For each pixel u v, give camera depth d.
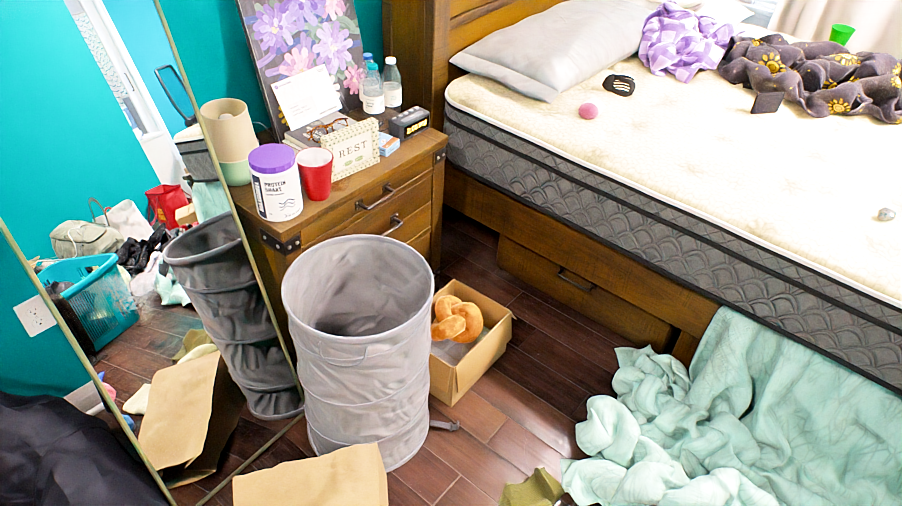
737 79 2.165
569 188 1.879
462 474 1.809
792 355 1.668
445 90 2.116
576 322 2.289
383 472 1.706
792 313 1.579
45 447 1.410
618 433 1.766
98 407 1.911
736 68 2.146
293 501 1.589
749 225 1.566
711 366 1.798
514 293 2.392
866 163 1.807
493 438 1.904
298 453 1.837
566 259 2.117
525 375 2.093
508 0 2.239
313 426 1.745
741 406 1.822
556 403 2.012
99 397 1.906
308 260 1.630
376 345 1.438
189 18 1.599
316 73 1.863
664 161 1.760
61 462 1.426
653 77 2.190
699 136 1.891
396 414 1.658
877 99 2.051
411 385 1.620
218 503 1.712
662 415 1.788
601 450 1.808
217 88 1.756
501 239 2.365
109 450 1.520
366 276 1.774
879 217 1.579
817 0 2.468
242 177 1.661
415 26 2.030
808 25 2.532
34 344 1.672
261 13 1.681
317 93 1.867
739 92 2.127
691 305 1.872
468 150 2.082
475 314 2.017
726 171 1.741
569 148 1.822
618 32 2.169
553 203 1.947
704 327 1.881
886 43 2.481
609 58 2.121
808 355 1.654
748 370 1.775
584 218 1.892
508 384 2.062
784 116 2.013
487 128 1.981
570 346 2.199
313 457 1.829
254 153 1.508
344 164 1.719
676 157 1.783
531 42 2.060
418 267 1.658
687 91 2.112
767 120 1.979
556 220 2.059
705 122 1.948
